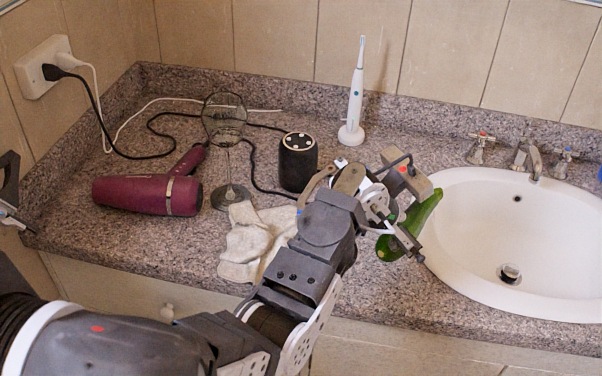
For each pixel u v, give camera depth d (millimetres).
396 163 597
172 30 1131
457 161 1077
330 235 532
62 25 881
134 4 1103
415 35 1022
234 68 1172
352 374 970
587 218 981
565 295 953
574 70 989
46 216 887
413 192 628
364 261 845
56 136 930
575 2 898
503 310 769
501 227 1078
